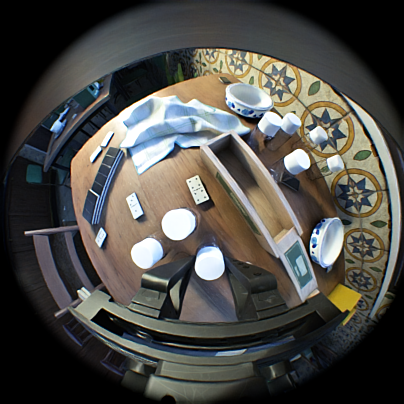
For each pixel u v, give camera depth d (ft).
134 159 0.642
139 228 0.599
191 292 0.557
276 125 0.370
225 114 0.617
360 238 0.431
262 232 0.444
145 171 0.638
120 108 3.558
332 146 0.513
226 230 0.604
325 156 0.626
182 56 1.115
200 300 0.550
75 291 1.246
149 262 0.307
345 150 0.415
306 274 0.424
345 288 0.404
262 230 0.444
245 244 0.596
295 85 0.454
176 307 0.199
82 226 0.587
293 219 0.450
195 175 0.636
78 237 2.344
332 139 0.482
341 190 0.587
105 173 0.581
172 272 0.212
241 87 0.609
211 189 0.628
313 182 0.643
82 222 0.591
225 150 0.635
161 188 0.627
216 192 0.626
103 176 0.579
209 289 0.561
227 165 0.624
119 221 0.601
